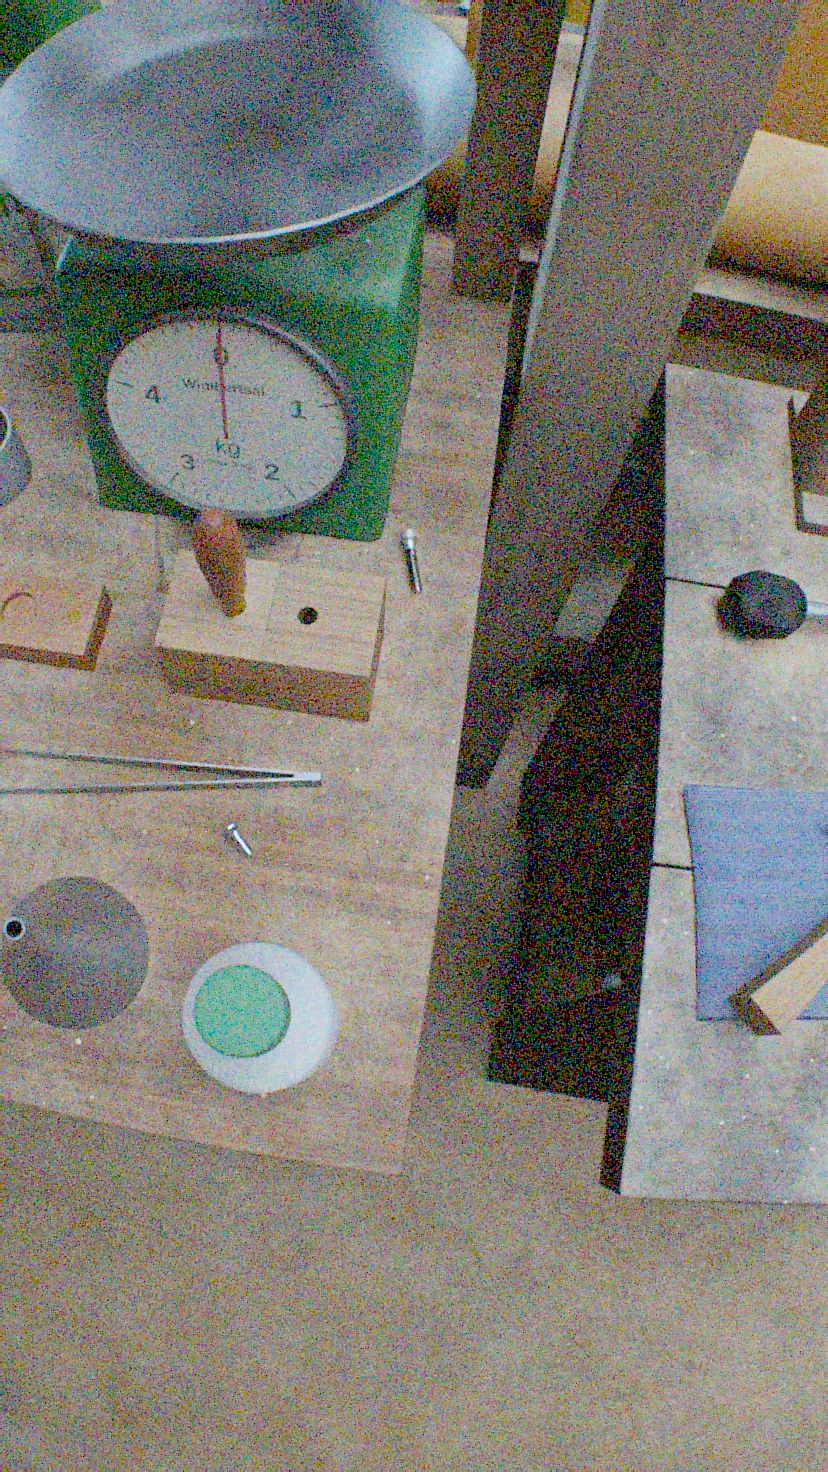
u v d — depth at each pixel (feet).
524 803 4.186
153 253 1.004
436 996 4.048
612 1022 2.022
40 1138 3.715
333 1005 1.162
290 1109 1.309
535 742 4.502
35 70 1.113
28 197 1.010
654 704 1.618
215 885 1.425
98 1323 3.434
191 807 1.468
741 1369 3.466
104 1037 1.330
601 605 4.048
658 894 1.454
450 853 4.287
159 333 1.315
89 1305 3.461
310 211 1.131
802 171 1.828
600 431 1.913
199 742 1.508
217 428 1.459
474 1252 3.646
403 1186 3.740
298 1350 3.452
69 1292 3.475
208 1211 3.653
